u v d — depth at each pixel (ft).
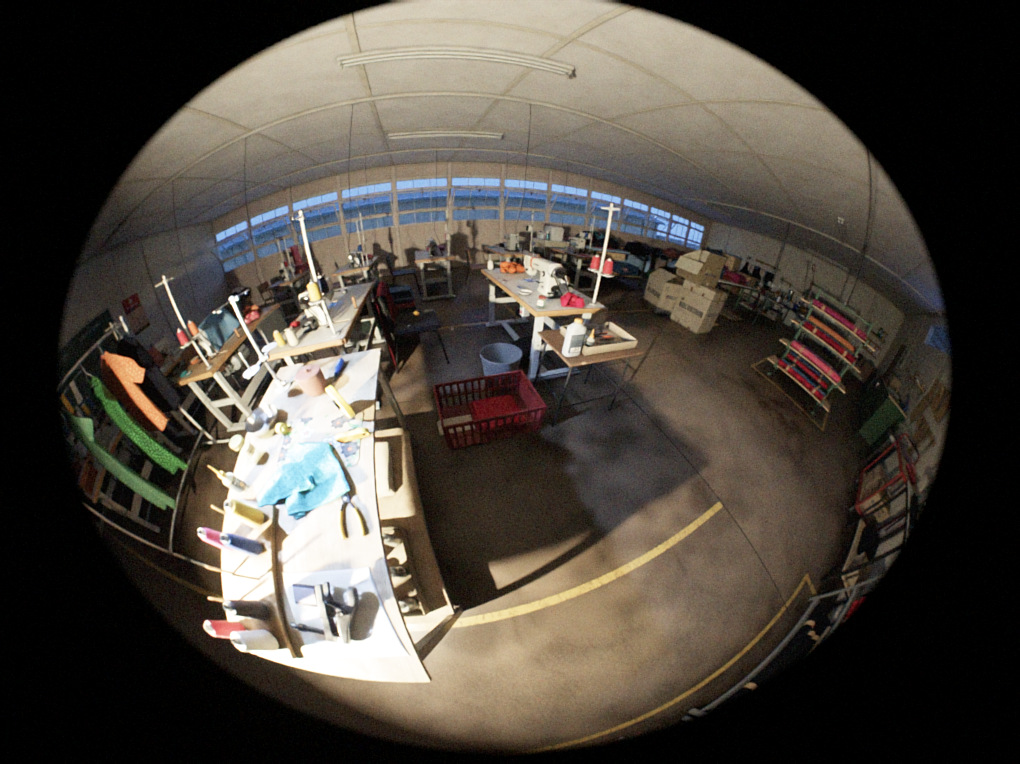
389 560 2.284
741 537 2.533
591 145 7.340
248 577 0.545
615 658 1.138
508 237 11.244
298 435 1.898
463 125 5.700
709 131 2.590
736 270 11.281
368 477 1.663
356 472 1.685
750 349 9.106
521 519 3.567
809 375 5.679
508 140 7.785
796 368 6.172
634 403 5.945
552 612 2.109
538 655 1.402
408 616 1.485
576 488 4.060
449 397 6.025
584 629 1.770
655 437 4.991
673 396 6.163
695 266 8.411
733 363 7.830
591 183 15.192
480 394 5.715
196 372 2.830
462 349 7.864
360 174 10.398
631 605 2.021
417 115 4.236
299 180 8.144
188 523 1.582
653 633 1.419
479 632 1.799
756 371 7.418
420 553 2.456
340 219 12.284
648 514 3.464
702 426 5.173
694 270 8.486
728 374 7.152
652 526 3.245
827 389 4.865
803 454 3.726
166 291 4.698
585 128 5.391
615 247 14.170
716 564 2.243
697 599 1.754
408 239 15.323
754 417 5.275
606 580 2.510
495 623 1.957
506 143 8.272
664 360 7.719
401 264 16.495
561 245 14.927
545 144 8.107
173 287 5.241
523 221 16.777
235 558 0.663
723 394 6.211
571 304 5.055
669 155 6.003
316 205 10.743
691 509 3.383
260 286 9.518
